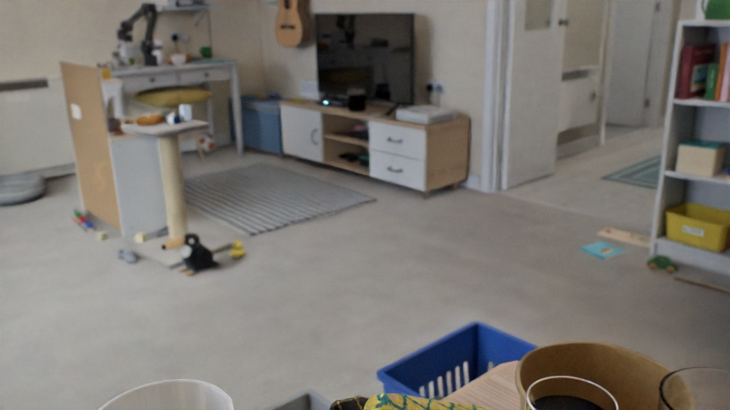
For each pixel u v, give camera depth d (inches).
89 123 131.27
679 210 118.02
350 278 110.59
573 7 177.06
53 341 92.05
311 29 190.94
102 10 181.41
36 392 79.97
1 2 164.70
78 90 131.93
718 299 100.05
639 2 218.47
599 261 115.26
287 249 124.13
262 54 218.15
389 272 112.65
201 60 194.98
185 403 17.32
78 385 81.25
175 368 84.54
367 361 85.15
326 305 101.01
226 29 207.92
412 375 66.35
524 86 153.80
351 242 126.96
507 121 152.87
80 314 99.91
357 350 87.87
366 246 124.73
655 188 156.68
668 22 215.13
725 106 102.38
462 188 161.07
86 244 129.12
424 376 67.61
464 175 158.31
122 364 85.76
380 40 161.00
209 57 199.95
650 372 24.09
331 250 123.14
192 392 17.21
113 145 125.43
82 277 113.49
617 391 25.24
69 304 103.34
